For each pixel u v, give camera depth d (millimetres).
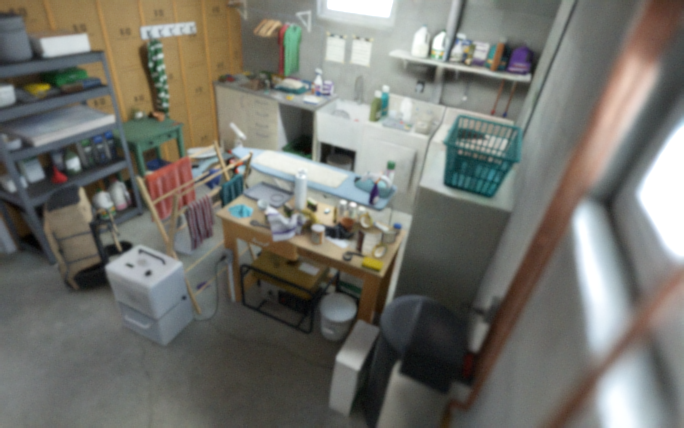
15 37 2336
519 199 1805
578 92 1257
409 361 1199
